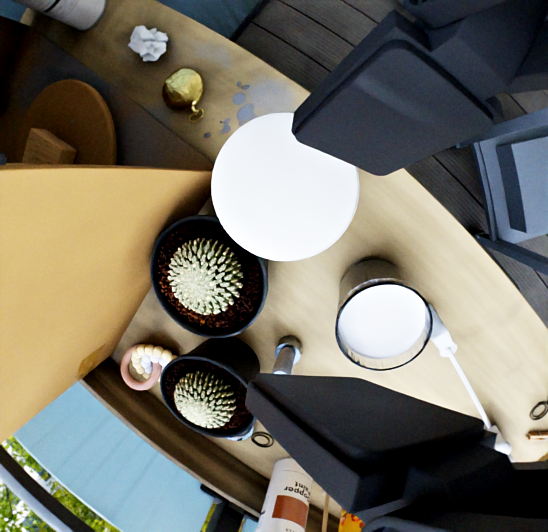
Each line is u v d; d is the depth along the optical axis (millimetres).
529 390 302
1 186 88
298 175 115
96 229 175
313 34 971
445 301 302
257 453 419
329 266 321
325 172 113
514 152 665
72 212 141
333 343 343
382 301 234
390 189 287
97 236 181
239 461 431
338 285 324
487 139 701
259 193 120
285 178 117
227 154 119
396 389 341
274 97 287
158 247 271
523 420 313
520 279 1026
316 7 935
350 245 310
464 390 322
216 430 325
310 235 120
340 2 910
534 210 688
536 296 1022
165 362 377
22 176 95
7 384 176
